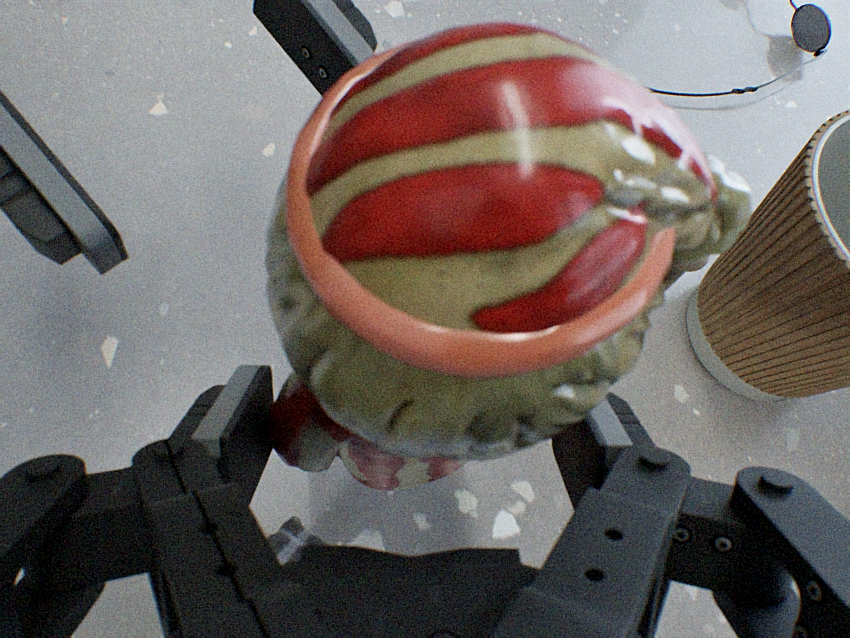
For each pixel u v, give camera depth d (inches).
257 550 3.24
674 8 17.17
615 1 16.88
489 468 11.19
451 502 10.84
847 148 10.69
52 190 4.91
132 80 13.29
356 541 10.33
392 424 3.22
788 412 12.65
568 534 3.42
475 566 3.53
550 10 16.31
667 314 13.12
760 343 10.98
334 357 2.94
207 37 14.09
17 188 4.99
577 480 5.34
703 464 11.89
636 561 3.24
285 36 6.50
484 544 10.65
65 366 10.70
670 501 4.05
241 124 13.29
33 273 11.26
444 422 2.97
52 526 3.89
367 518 10.51
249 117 13.40
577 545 3.34
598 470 4.83
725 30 17.14
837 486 12.17
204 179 12.61
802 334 10.03
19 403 10.34
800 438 12.46
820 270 9.12
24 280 11.18
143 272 11.61
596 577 3.20
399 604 3.25
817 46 16.96
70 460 4.32
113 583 9.53
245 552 3.23
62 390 10.53
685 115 15.57
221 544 3.28
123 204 12.10
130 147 12.63
